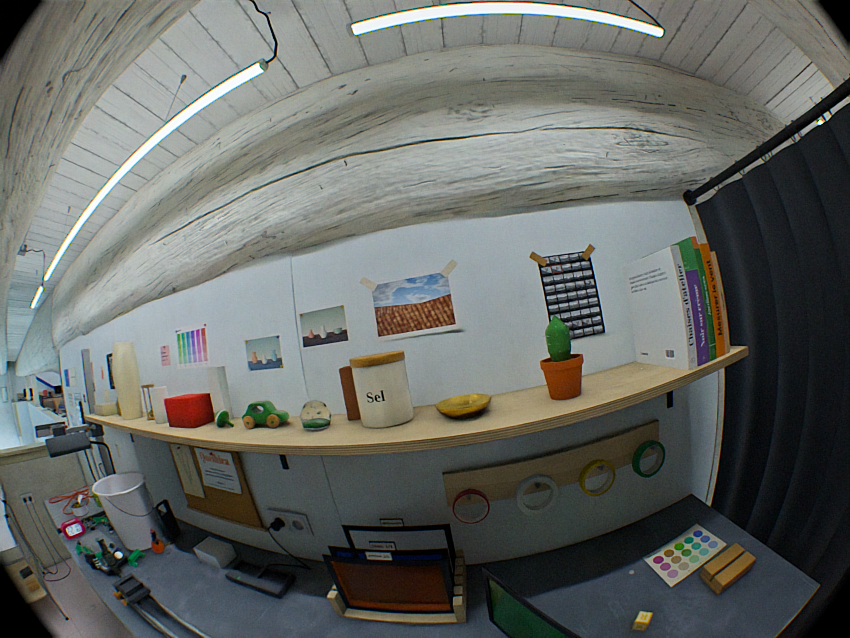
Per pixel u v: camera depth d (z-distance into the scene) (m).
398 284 0.691
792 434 0.235
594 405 0.402
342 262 0.711
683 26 0.374
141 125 0.532
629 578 0.367
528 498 0.621
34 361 1.077
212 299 0.756
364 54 0.664
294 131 0.677
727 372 0.526
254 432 0.539
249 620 0.334
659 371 0.457
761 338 0.378
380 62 0.715
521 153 0.608
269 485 0.697
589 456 0.588
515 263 0.666
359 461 0.673
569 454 0.595
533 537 0.608
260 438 0.493
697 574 0.255
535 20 0.555
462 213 0.681
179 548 0.535
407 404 0.545
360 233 0.709
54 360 1.062
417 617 0.416
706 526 0.376
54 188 0.406
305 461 0.689
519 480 0.604
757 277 0.381
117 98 0.355
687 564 0.302
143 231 0.754
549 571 0.503
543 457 0.602
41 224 0.472
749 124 0.511
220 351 0.740
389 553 0.453
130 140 0.554
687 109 0.552
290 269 0.727
